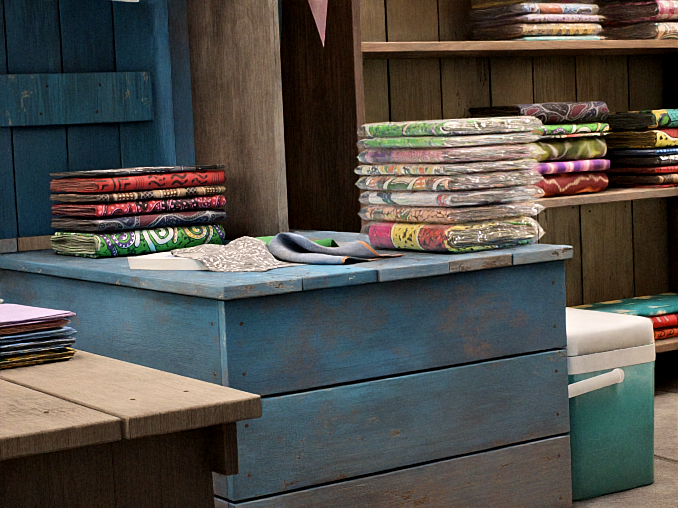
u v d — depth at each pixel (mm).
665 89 4353
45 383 1826
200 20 3237
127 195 2912
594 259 4240
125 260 2835
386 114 3803
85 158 3239
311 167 3515
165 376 1837
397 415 2521
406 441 2534
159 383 1788
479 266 2587
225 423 1701
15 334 1971
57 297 2849
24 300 2986
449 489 2593
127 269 2646
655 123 3954
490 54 3799
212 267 2538
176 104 3393
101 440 1578
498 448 2659
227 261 2567
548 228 4134
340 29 3368
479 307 2612
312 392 2421
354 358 2465
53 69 3188
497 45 3573
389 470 2530
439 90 3895
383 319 2495
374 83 3777
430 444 2564
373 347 2486
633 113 4006
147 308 2538
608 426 2955
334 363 2443
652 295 4260
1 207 3136
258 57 3053
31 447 1535
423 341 2545
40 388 1794
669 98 4343
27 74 3132
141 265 2632
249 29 3072
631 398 2984
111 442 1664
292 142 3574
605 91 4234
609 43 3781
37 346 1979
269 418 2377
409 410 2535
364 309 2472
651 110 3960
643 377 2997
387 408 2508
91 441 1571
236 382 2339
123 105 3260
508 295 2648
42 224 3190
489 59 3989
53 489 1629
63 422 1577
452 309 2578
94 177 2965
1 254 3122
